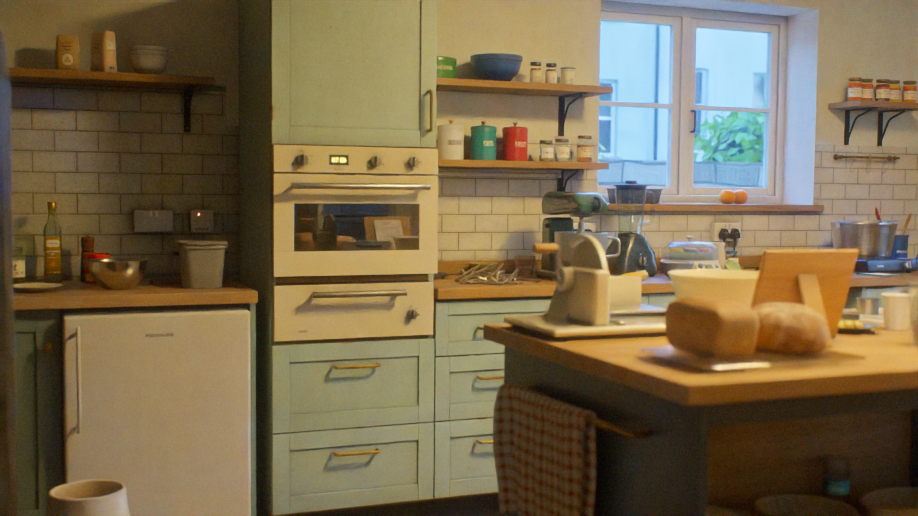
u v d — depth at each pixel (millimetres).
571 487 2372
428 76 3813
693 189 5245
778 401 2073
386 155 3748
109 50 3802
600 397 2358
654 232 4902
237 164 4179
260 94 3775
